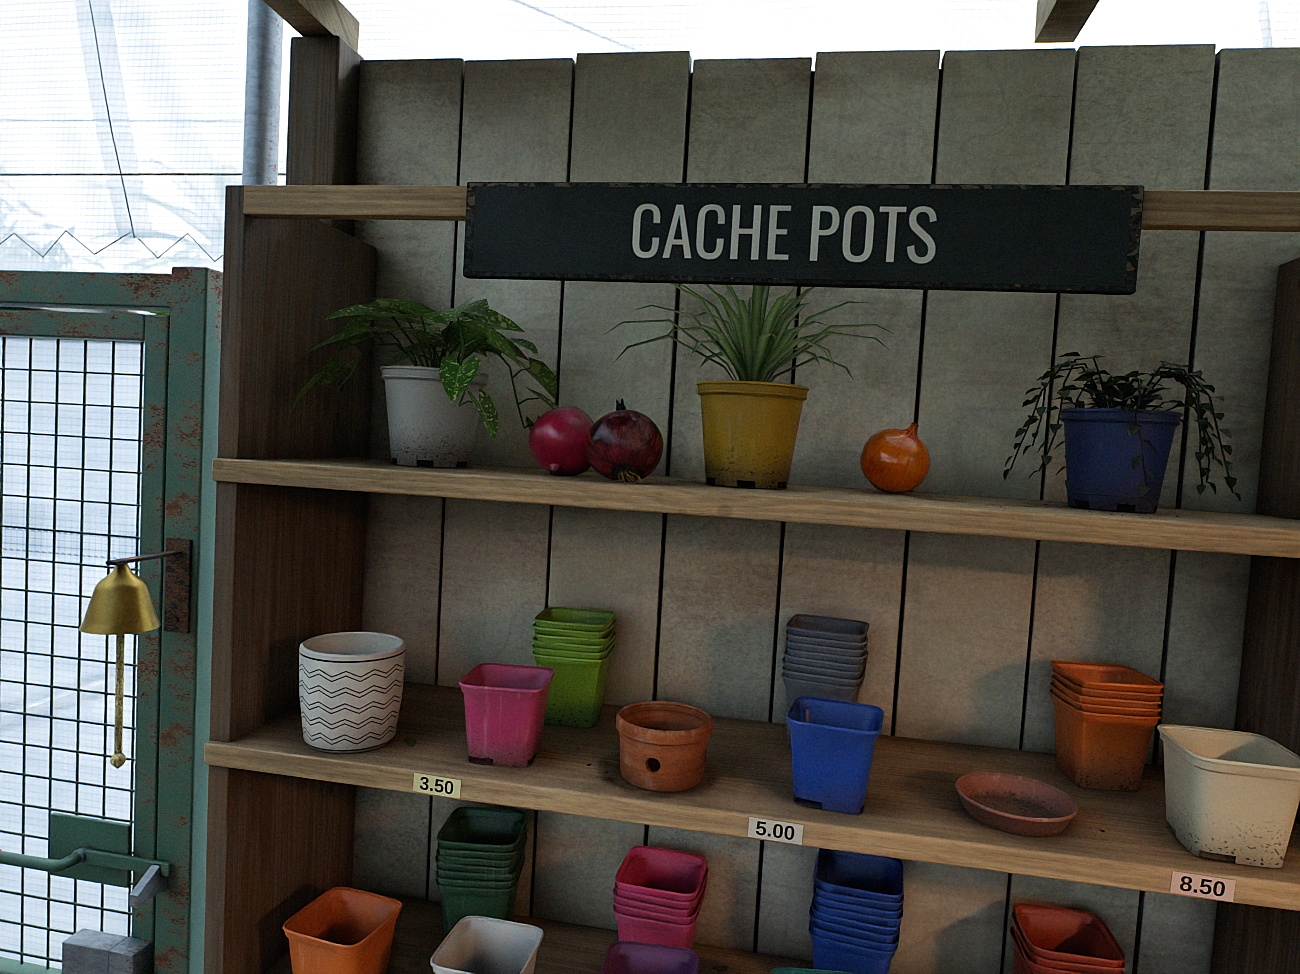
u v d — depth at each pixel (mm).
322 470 851
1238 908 935
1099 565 995
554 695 1000
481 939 951
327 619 1068
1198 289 966
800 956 1075
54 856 1319
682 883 1055
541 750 922
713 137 1051
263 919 973
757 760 929
